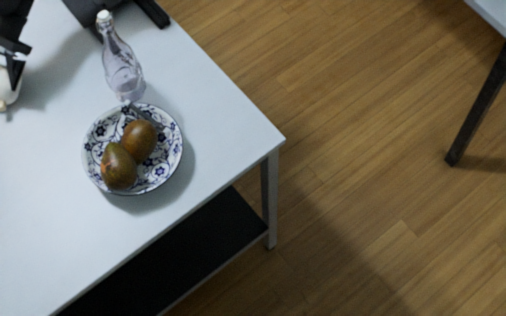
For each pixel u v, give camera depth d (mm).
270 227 1800
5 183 1312
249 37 2349
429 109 2209
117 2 1458
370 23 2373
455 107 2211
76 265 1234
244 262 1981
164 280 1726
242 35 2354
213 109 1382
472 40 2337
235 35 2354
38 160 1335
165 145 1330
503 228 2014
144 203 1290
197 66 1431
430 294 1926
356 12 2396
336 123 2188
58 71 1432
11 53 1273
